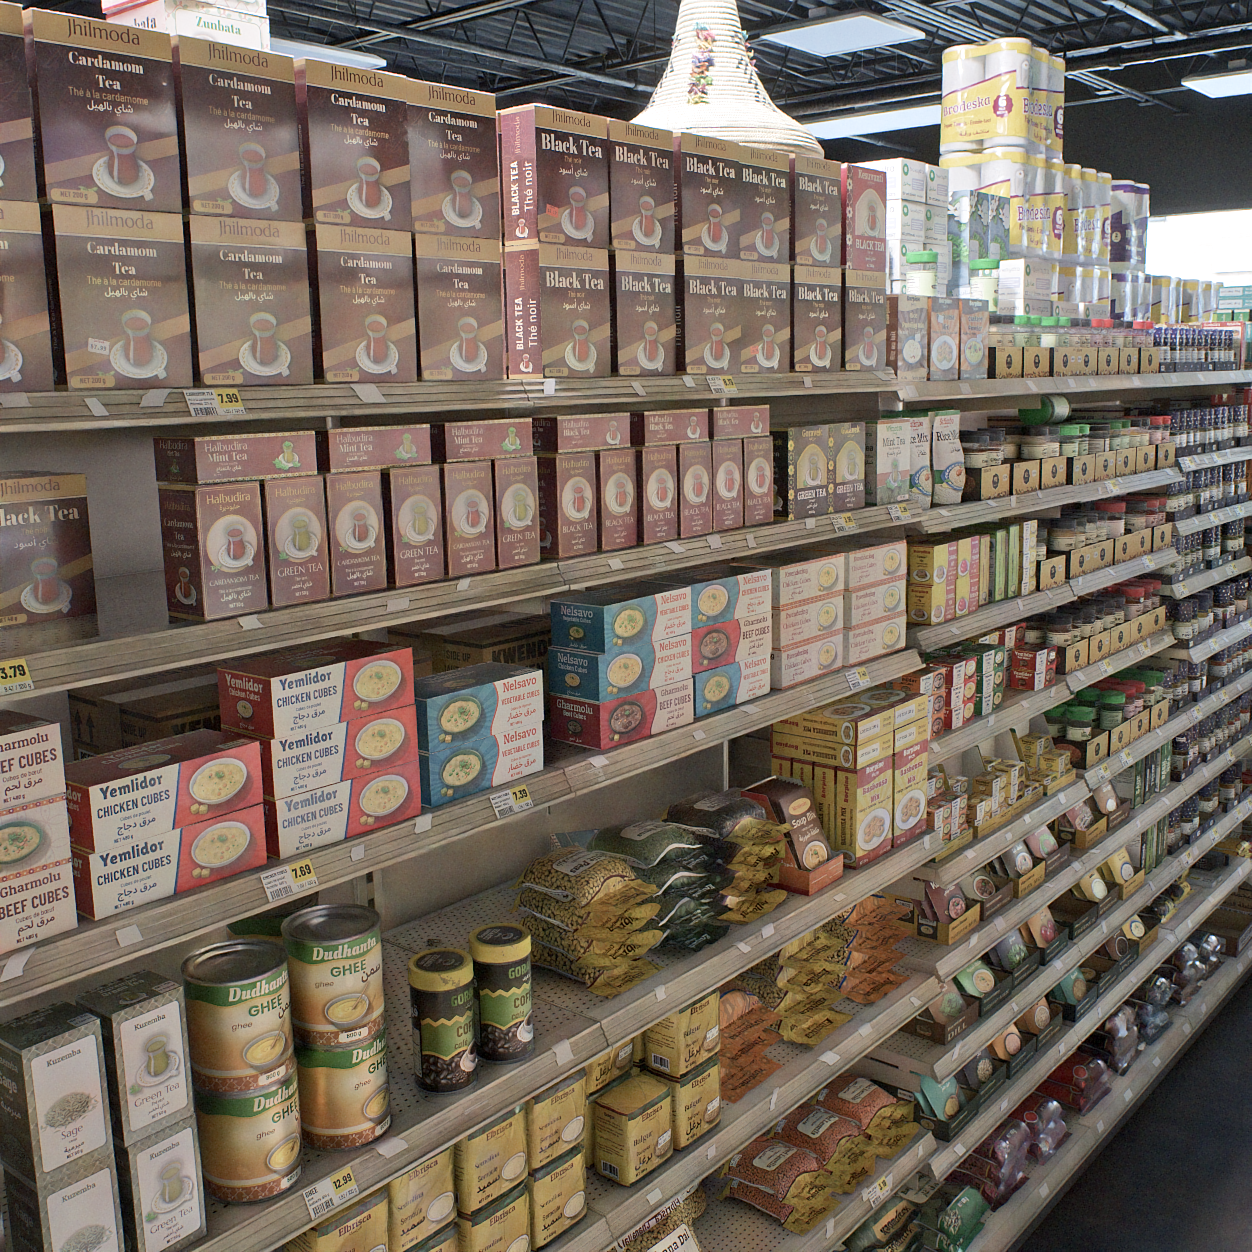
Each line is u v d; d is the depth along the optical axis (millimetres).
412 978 1547
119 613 1359
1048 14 9235
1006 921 2688
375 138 1460
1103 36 9950
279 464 1353
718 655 1973
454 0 8711
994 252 3483
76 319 1228
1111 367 3141
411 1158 1481
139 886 1282
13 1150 1183
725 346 1981
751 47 10179
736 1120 2004
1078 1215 2990
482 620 1990
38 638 1234
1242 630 3756
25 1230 1196
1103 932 3121
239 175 1342
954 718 2577
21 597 1299
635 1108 1836
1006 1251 2824
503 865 2227
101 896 1253
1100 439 3040
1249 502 3885
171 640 1261
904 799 2346
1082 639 3053
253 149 1351
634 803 2479
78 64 1209
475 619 1999
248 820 1369
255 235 1362
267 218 1373
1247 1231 2916
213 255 1330
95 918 1251
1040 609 2758
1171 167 10215
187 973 1344
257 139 1354
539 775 1681
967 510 2495
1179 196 10210
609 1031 1739
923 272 2892
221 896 1330
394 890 2049
